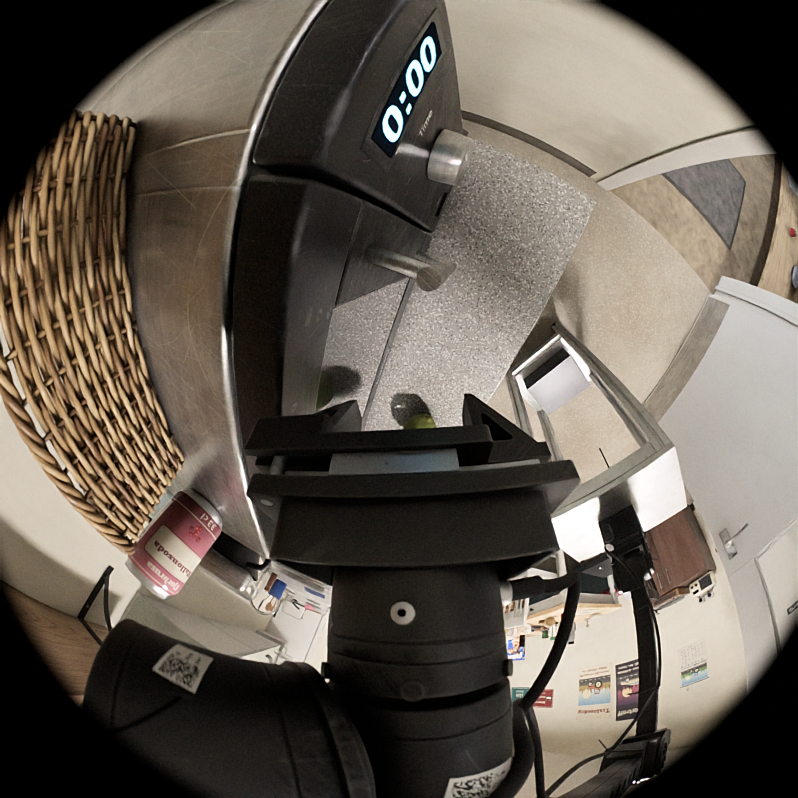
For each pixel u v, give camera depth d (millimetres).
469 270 303
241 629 1090
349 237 94
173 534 156
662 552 1328
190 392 114
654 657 146
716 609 595
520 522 60
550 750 764
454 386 401
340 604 56
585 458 1471
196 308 83
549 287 288
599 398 1234
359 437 82
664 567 1224
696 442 707
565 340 920
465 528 61
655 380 1069
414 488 67
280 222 61
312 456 87
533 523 60
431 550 58
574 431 1386
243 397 106
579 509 463
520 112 465
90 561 193
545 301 299
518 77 283
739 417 479
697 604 818
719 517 456
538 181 215
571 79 198
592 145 444
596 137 388
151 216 59
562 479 64
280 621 2251
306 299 88
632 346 1027
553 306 1057
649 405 1100
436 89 65
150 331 97
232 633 763
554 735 937
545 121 454
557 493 70
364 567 57
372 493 67
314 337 111
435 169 125
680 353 911
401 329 369
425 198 164
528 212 242
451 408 425
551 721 1152
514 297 308
